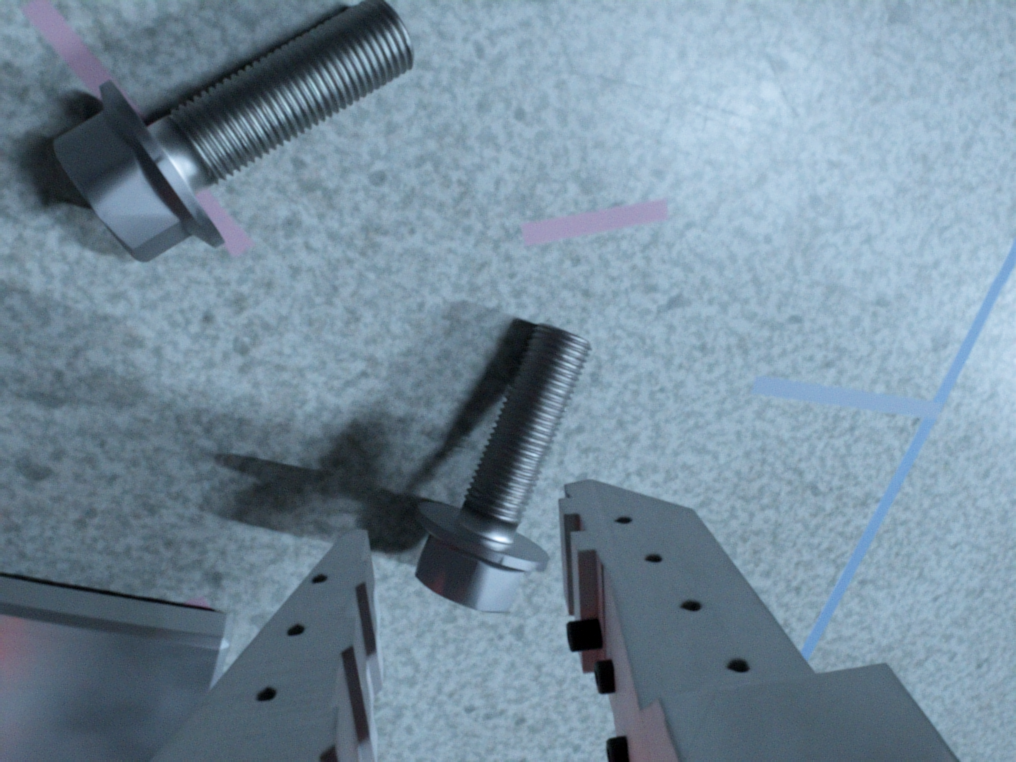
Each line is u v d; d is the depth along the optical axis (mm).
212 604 150
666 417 162
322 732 68
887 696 53
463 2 128
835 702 53
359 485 150
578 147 140
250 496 145
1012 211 167
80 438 134
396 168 133
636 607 80
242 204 129
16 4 112
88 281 127
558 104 136
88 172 101
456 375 147
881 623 195
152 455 138
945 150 158
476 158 136
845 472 177
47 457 134
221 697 74
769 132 147
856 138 152
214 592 149
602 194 143
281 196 130
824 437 173
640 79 138
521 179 139
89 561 142
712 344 159
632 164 143
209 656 141
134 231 106
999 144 161
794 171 151
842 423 173
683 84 141
